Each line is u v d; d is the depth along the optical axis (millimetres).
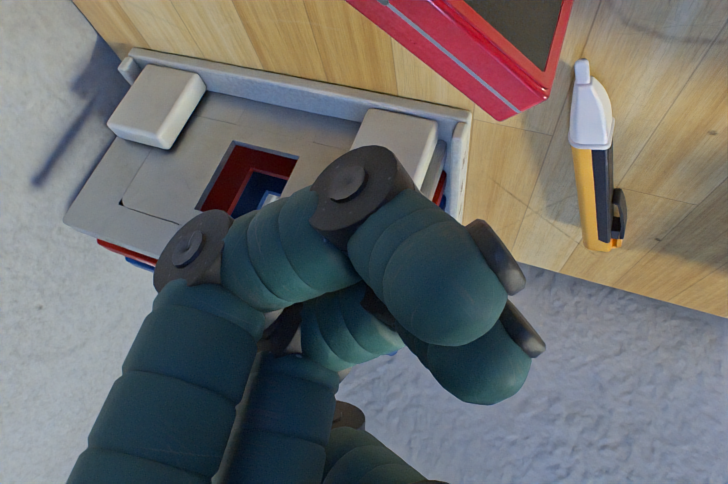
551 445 343
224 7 231
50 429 345
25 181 279
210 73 275
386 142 237
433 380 374
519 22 136
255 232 55
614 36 171
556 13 146
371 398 374
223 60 272
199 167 267
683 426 337
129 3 254
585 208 250
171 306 55
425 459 350
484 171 282
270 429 59
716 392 343
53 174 295
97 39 300
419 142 235
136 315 404
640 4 157
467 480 341
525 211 308
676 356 358
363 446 71
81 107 302
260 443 58
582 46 180
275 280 55
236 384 55
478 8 128
